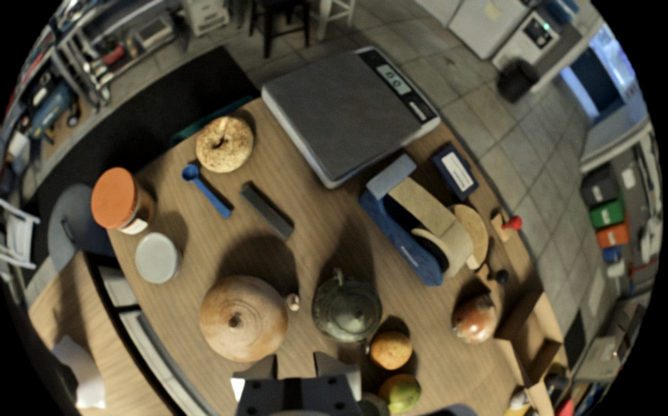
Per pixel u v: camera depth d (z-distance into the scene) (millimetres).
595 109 2555
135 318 1121
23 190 1085
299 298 445
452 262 381
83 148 1288
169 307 405
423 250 410
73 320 340
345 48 1752
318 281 457
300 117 472
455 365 445
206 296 351
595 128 2019
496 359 457
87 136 1313
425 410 412
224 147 454
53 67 952
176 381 1069
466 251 383
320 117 478
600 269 1686
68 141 1278
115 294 1130
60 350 255
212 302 337
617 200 1354
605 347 1135
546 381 430
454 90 1807
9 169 868
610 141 1450
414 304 468
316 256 467
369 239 487
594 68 1934
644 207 1061
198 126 1020
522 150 1784
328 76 506
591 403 712
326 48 1727
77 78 1316
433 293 478
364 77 518
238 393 160
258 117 519
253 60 1619
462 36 1961
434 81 1795
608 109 2030
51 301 332
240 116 514
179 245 436
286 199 485
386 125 493
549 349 448
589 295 1580
